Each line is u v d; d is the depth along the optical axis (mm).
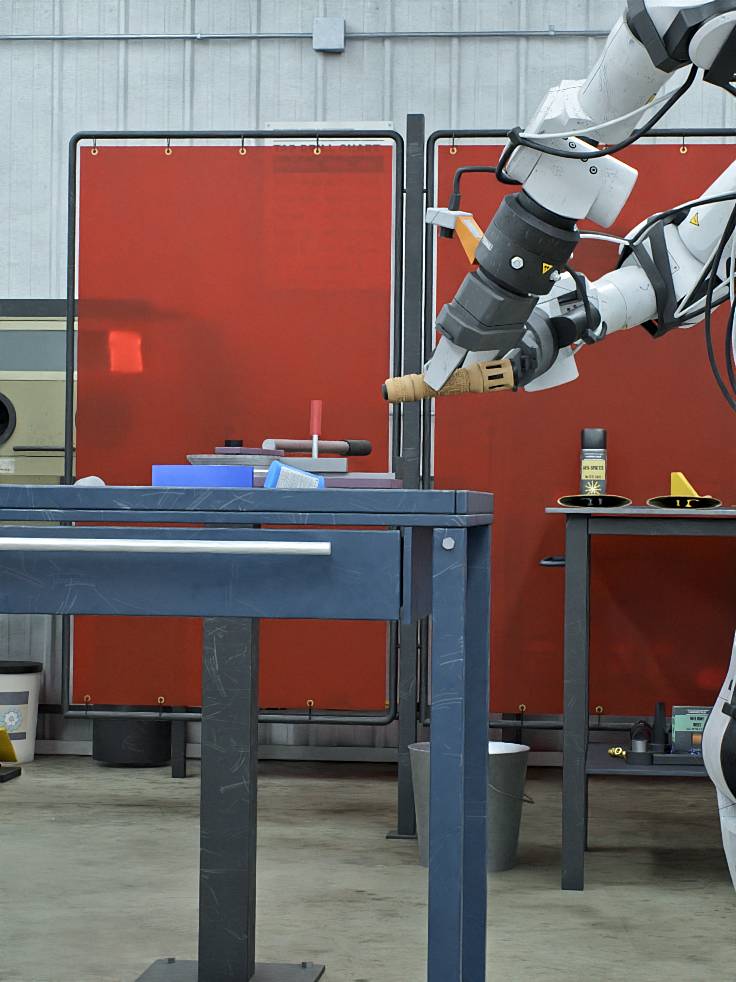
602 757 5681
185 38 8079
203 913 4242
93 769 7688
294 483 2686
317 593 2306
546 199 2362
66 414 6322
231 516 2315
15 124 8171
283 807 6787
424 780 5666
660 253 2888
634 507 5882
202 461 4230
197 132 6290
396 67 8034
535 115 2351
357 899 5225
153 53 8123
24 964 4452
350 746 8029
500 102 7993
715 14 2139
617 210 2357
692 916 5068
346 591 2303
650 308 2876
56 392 7523
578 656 5390
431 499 2295
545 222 2368
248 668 4237
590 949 4673
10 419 7526
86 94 8147
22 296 8165
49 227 8156
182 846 5995
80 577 2331
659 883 5506
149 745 7734
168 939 4721
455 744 2292
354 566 2302
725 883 5520
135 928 4838
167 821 6460
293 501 2309
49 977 4333
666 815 6724
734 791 2480
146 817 6537
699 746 5820
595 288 2798
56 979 4316
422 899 5237
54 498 2334
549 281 2404
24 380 7537
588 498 5662
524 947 4685
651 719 7905
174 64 8115
